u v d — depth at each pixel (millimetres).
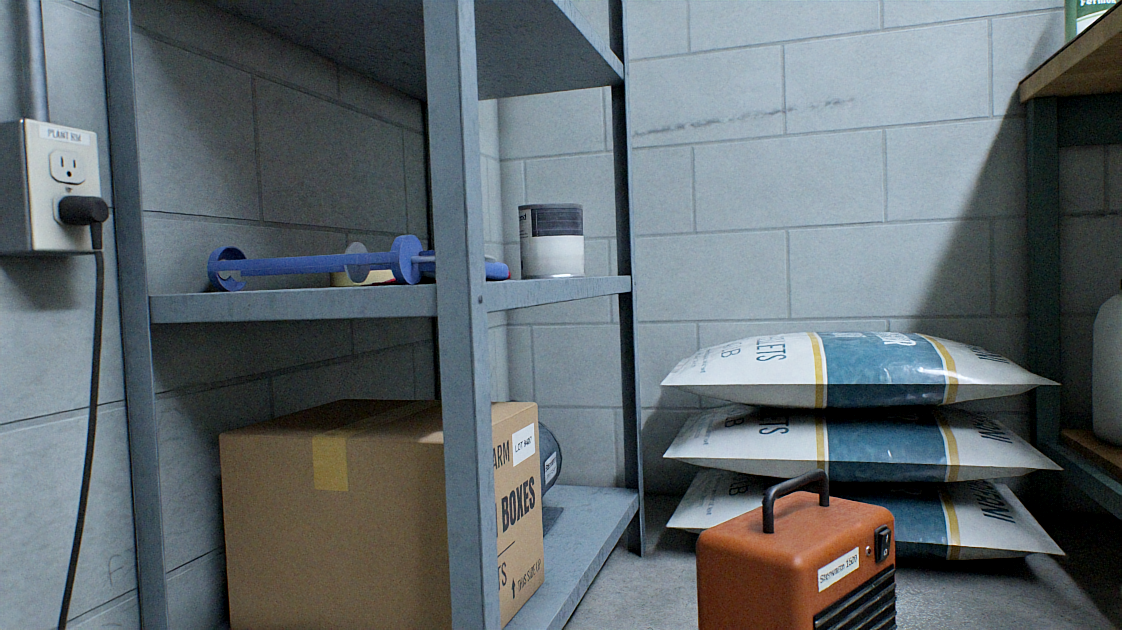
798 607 725
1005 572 1263
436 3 672
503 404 980
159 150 854
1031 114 1480
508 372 1885
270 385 1026
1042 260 1481
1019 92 1525
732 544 777
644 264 1772
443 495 769
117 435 792
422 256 812
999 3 1533
